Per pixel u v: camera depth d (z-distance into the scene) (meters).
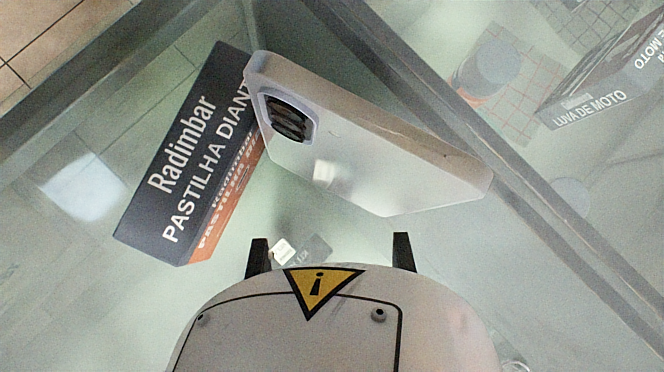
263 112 0.160
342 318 0.089
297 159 0.233
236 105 0.214
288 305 0.093
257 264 0.126
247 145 0.227
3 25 1.198
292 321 0.089
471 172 0.129
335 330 0.087
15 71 1.187
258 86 0.140
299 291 0.095
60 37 1.208
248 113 0.214
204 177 0.209
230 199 0.251
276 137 0.204
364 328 0.087
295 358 0.082
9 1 1.207
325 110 0.129
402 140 0.129
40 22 1.208
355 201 0.276
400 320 0.090
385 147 0.135
